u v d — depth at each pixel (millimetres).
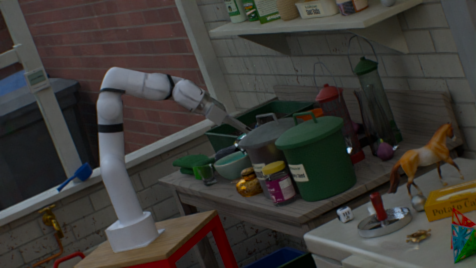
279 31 4004
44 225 4948
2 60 4819
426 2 3522
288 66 4574
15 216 4871
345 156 3506
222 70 5200
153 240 3951
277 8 4055
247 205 3759
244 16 4471
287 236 5308
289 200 3622
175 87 3916
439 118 3645
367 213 3333
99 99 3893
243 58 4936
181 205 4501
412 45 3694
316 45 4288
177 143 5108
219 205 4118
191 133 5129
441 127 3292
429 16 3539
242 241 5272
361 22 3477
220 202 4096
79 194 4995
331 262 3266
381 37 3690
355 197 3537
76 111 7497
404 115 3834
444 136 3287
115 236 3957
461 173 3297
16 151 7328
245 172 3828
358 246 3097
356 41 4008
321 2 3793
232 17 4508
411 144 3727
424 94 3668
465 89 3524
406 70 3789
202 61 5189
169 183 4414
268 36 4467
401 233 3073
